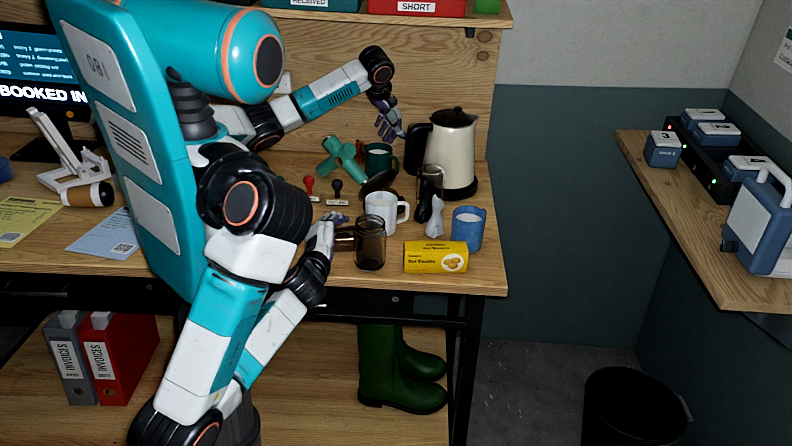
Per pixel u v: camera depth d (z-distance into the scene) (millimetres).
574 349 2498
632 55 1863
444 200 1704
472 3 1616
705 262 1355
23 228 1524
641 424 2133
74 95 1761
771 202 1241
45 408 1953
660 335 2265
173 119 787
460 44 1724
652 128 1985
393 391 1924
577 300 2389
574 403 2266
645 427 2122
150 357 2117
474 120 1653
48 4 840
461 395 1646
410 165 1692
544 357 2452
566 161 2063
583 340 2501
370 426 1902
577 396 2294
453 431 1731
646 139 1885
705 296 1954
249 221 810
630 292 2352
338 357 2140
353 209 1649
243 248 811
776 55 1678
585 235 2222
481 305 1470
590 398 2099
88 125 1932
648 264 2276
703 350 1955
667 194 1603
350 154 1676
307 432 1879
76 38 825
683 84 1905
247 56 842
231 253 820
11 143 1898
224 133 951
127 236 1507
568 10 1801
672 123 1853
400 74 1780
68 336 1800
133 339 1974
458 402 1661
